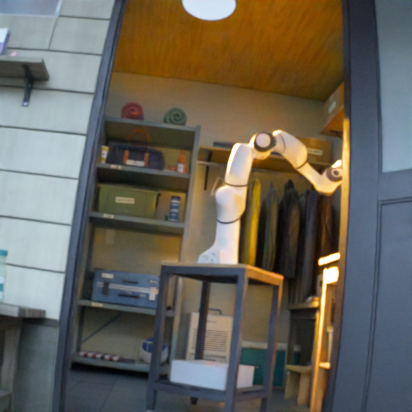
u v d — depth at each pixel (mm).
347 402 1530
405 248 1528
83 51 1744
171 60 4080
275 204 3701
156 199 3843
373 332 1536
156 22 3528
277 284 2500
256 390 2329
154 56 4037
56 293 1568
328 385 1726
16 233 1593
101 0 1795
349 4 1883
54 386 1520
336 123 3441
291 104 4463
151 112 4318
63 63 1727
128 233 4092
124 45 3894
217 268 2284
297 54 3757
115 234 4080
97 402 2301
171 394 2901
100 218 3830
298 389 2864
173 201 3780
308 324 4083
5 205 1607
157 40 3781
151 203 3718
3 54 1623
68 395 2363
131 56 4066
